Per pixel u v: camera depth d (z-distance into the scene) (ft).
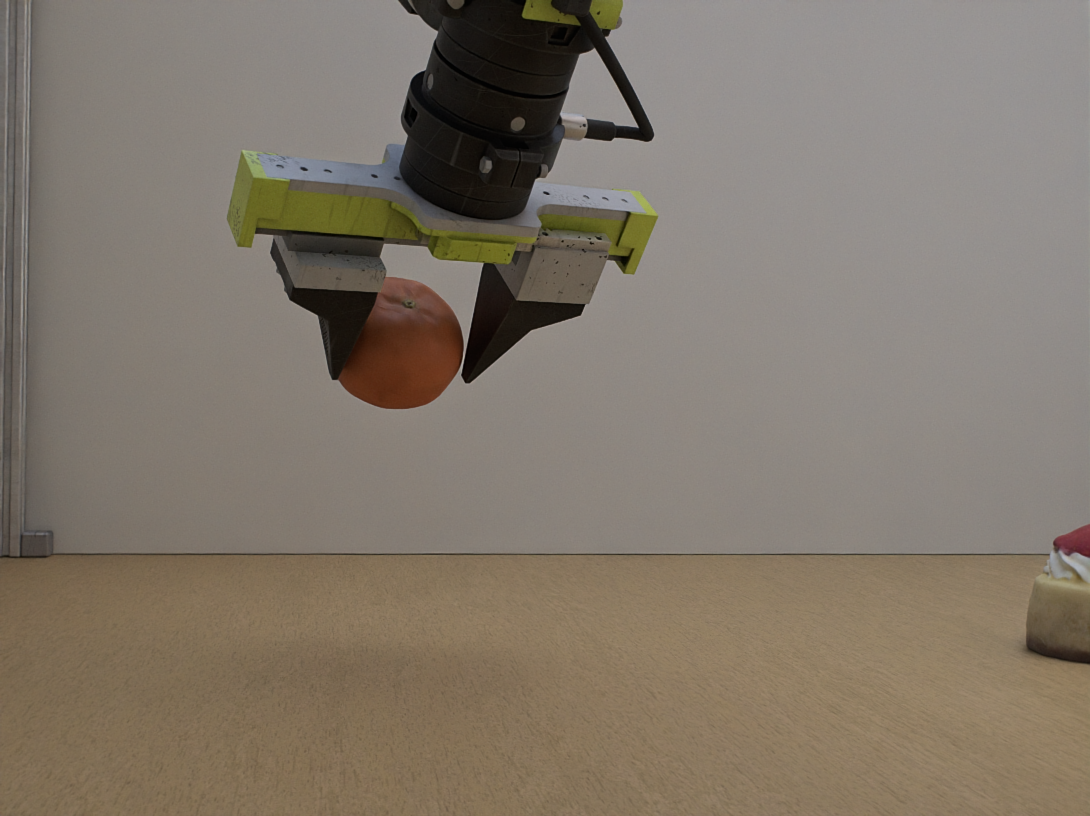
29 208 3.382
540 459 3.591
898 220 3.728
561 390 3.596
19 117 3.317
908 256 3.734
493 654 2.267
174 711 1.840
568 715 1.860
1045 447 3.804
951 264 3.753
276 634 2.406
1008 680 2.141
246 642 2.328
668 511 3.646
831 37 3.690
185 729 1.748
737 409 3.669
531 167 1.828
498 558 3.501
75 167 3.402
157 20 3.425
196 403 3.456
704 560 3.542
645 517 3.637
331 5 3.489
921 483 3.751
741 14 3.651
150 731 1.734
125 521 3.435
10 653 2.199
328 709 1.868
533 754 1.662
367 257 1.937
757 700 1.971
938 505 3.760
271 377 3.483
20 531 3.343
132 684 1.996
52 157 3.393
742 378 3.670
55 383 3.404
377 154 3.513
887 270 3.725
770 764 1.638
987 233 3.767
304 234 1.881
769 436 3.684
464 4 1.736
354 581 3.055
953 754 1.699
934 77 3.736
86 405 3.416
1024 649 2.402
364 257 1.935
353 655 2.236
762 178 3.668
